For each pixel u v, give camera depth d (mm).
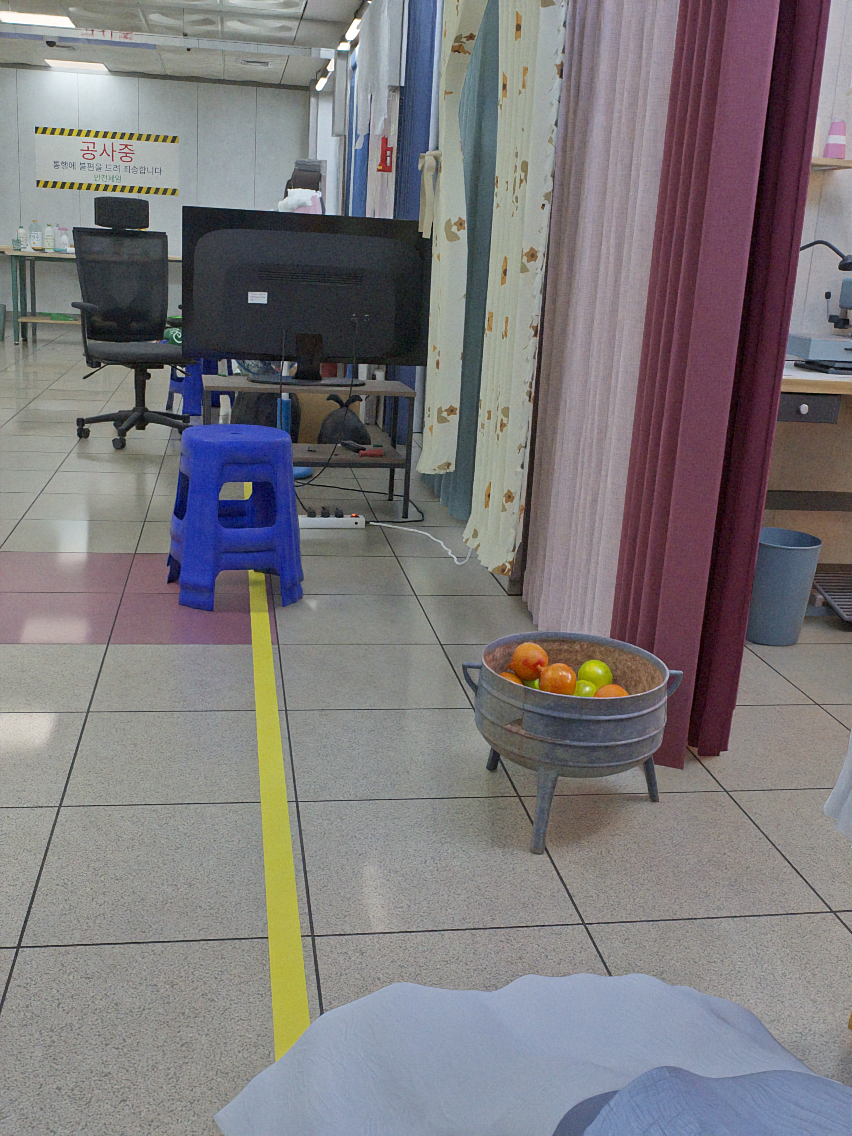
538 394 3384
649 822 2171
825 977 1723
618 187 2594
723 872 2007
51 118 11905
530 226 2807
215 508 3180
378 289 4342
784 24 2083
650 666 2206
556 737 1993
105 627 3048
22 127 11884
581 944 1772
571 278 2991
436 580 3662
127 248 5793
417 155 5556
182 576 3246
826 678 2994
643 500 2377
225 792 2187
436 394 4067
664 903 1899
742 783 2358
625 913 1863
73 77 11829
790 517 3743
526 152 2817
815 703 2819
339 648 2999
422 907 1846
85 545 3818
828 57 3342
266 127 12273
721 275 2117
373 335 4388
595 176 2753
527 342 2881
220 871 1915
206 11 8342
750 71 2024
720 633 2358
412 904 1853
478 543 3262
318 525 4222
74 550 3752
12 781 2177
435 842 2051
